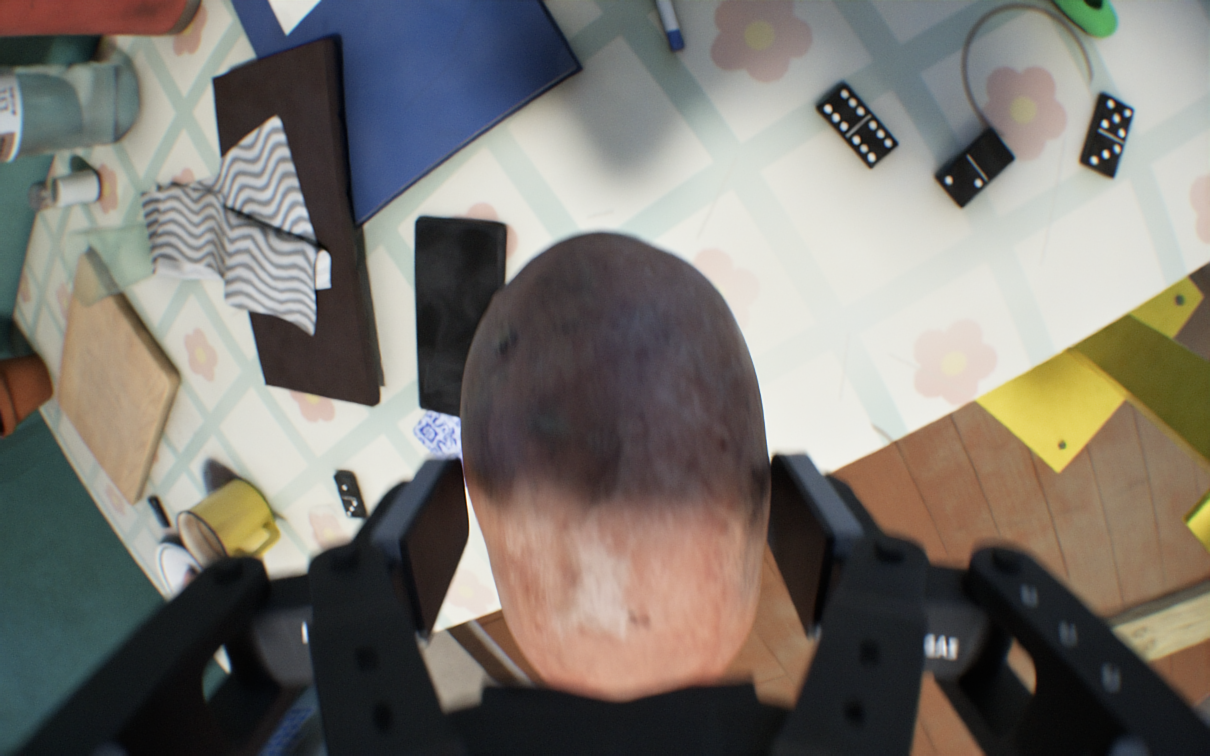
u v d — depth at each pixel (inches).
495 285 15.60
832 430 14.95
